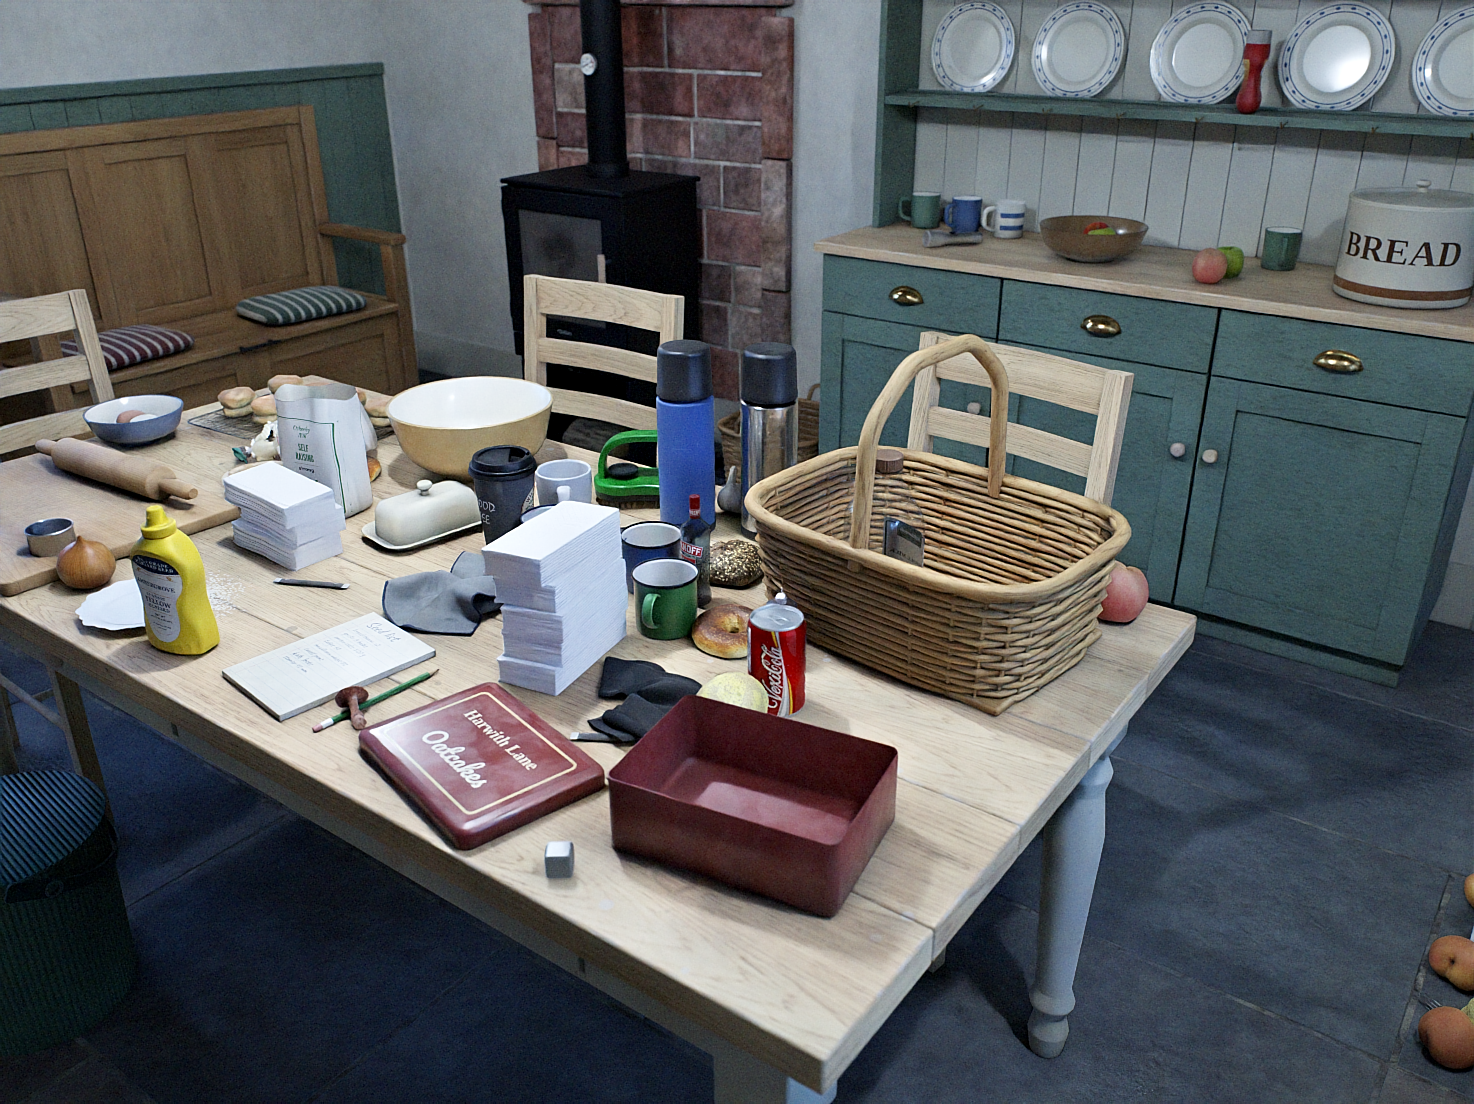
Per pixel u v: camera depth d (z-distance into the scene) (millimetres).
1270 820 2480
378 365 4607
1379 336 2651
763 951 1084
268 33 4458
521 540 1447
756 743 1298
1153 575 3154
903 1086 1896
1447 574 3171
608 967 1112
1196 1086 1892
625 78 4166
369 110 4862
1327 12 2871
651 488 1965
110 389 2699
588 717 1428
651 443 4176
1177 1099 1870
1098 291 2985
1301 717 2821
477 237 4908
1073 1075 1912
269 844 2435
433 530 1867
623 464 2000
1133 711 1492
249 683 1485
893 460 1484
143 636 1612
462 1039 1986
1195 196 3200
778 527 1512
